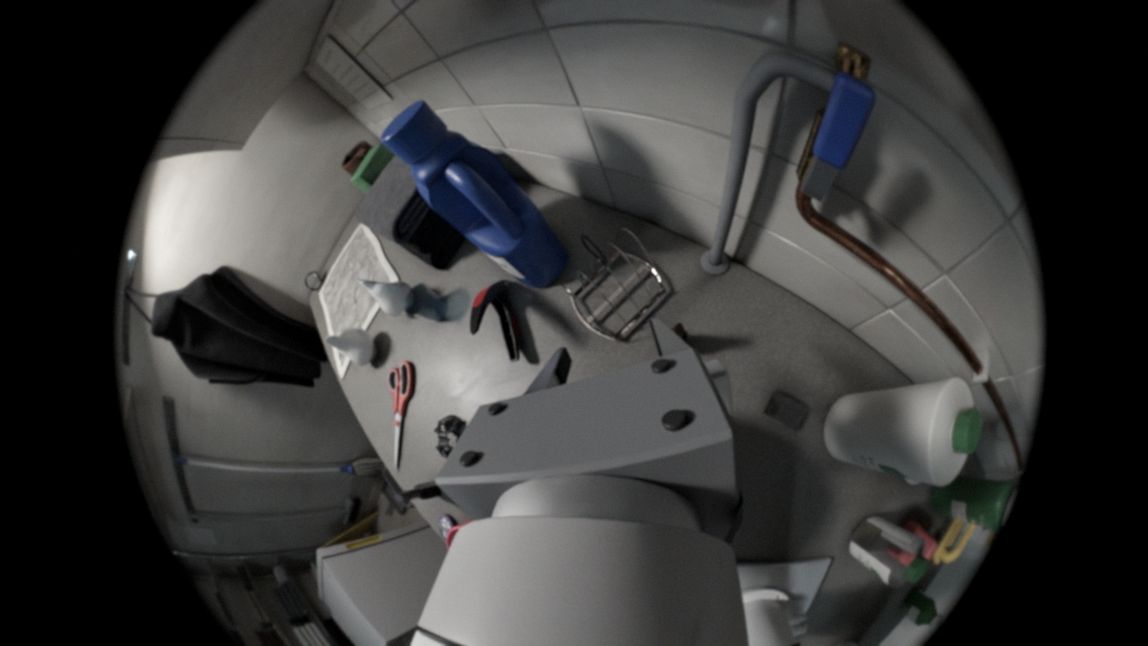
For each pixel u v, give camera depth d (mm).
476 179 229
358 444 1229
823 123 76
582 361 374
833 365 270
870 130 83
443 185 250
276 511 744
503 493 69
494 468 70
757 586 215
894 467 120
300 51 145
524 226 310
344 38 175
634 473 59
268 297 586
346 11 107
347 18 124
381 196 407
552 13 133
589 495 54
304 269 683
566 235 432
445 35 182
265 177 399
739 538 255
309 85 338
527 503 56
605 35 143
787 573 207
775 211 226
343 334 432
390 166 439
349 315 579
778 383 291
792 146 149
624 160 304
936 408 83
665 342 144
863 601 130
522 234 310
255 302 527
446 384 433
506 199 310
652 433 62
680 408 65
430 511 387
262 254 510
